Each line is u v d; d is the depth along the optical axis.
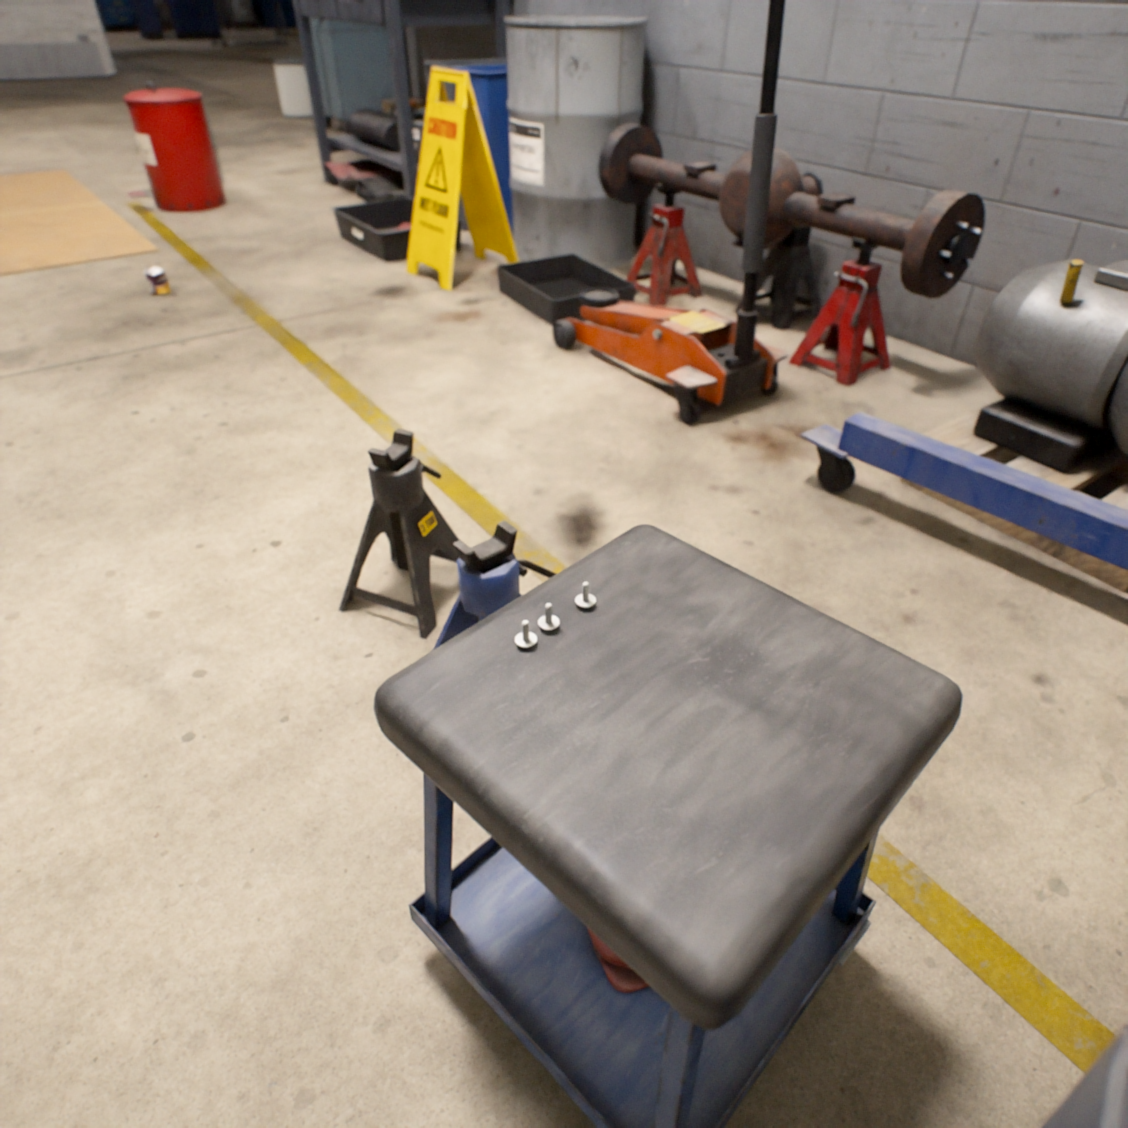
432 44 3.737
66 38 7.444
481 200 2.668
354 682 1.168
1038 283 1.434
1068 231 1.834
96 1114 0.724
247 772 1.035
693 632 0.639
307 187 3.855
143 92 3.255
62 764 1.043
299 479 1.634
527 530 1.491
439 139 2.489
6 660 1.199
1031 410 1.541
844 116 2.183
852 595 1.341
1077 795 1.016
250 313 2.424
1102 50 1.663
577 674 0.600
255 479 1.633
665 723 0.561
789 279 2.303
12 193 3.676
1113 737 1.094
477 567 0.961
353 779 1.027
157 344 2.219
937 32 1.913
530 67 2.460
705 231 2.750
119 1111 0.726
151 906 0.886
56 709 1.121
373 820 0.978
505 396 1.963
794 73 2.261
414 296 2.566
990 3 1.800
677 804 0.506
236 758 1.053
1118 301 1.345
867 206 2.222
